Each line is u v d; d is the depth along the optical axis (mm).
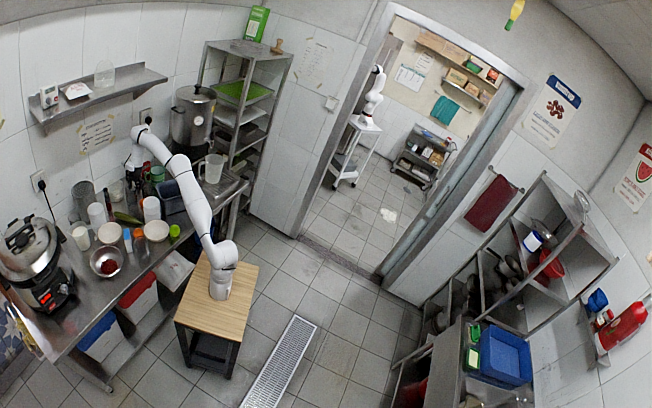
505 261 1771
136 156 1101
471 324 1419
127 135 1237
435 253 2167
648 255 727
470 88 3551
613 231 1054
